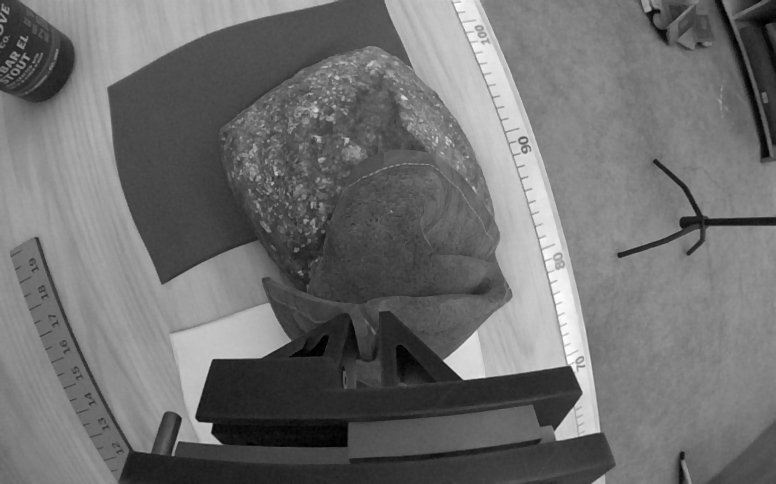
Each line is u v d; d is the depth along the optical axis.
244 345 0.252
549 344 0.283
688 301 1.243
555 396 0.068
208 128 0.239
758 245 1.299
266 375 0.078
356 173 0.157
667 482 1.320
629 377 1.223
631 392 1.231
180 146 0.237
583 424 0.294
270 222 0.184
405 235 0.141
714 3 1.192
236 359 0.082
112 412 0.242
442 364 0.106
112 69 0.225
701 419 1.317
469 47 0.259
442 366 0.106
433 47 0.255
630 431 1.249
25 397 0.230
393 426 0.070
